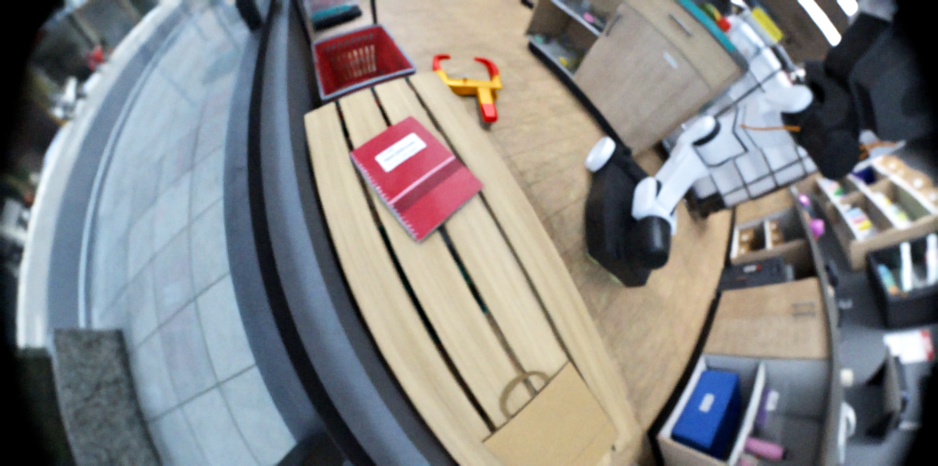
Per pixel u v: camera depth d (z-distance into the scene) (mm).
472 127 390
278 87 307
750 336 571
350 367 228
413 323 281
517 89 1088
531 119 1031
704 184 1049
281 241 246
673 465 514
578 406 286
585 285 838
